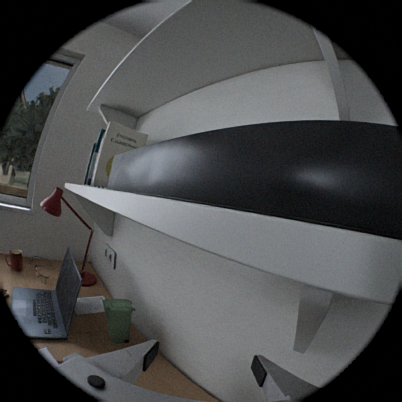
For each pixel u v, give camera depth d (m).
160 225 0.118
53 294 0.559
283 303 0.288
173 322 0.475
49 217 0.876
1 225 0.624
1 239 0.624
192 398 0.305
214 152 0.115
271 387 0.064
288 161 0.082
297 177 0.078
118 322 0.468
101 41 0.811
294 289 0.280
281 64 0.330
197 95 0.537
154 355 0.102
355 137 0.058
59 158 0.873
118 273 0.752
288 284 0.290
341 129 0.063
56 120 0.800
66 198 0.947
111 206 0.186
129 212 0.152
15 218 0.701
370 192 0.053
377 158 0.050
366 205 0.054
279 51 0.288
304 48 0.247
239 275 0.362
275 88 0.347
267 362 0.093
